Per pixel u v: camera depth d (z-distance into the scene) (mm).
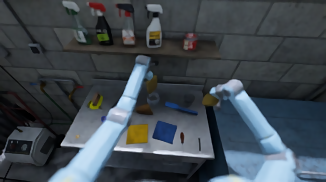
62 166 1636
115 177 1566
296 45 937
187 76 1224
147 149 927
